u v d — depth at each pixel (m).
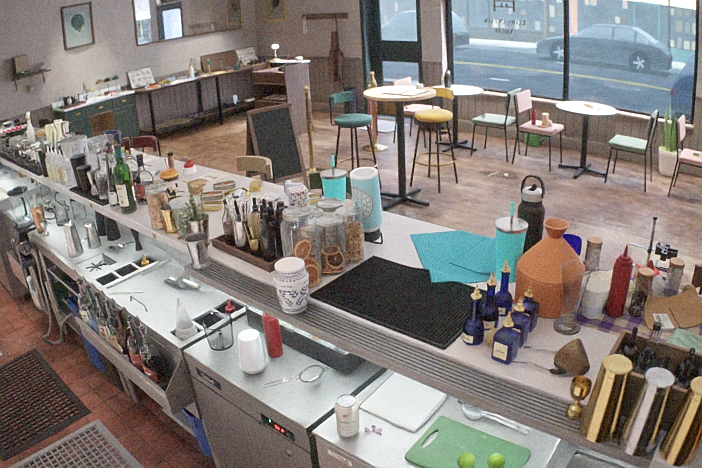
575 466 1.340
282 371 1.770
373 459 1.388
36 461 2.252
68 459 2.289
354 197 1.757
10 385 2.798
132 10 7.660
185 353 1.889
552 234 1.380
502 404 1.133
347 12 8.200
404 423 1.496
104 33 7.407
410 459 1.364
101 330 2.228
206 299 2.275
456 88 6.591
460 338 1.361
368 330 1.442
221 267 1.823
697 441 0.832
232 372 1.772
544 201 5.024
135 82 7.984
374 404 1.581
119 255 2.660
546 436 1.395
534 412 1.096
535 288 1.387
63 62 7.016
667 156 5.453
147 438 2.469
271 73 7.493
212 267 1.832
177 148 7.689
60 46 6.903
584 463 1.321
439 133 7.125
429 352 1.334
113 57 7.648
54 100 7.068
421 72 7.747
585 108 5.420
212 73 8.750
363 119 5.130
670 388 0.865
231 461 2.017
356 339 1.407
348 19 8.258
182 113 8.929
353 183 1.730
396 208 5.055
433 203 5.120
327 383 1.703
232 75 9.542
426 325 1.422
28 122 3.974
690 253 3.838
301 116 7.782
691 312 1.317
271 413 1.620
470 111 7.473
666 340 1.241
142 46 7.991
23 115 6.722
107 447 2.389
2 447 2.296
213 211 2.277
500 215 4.774
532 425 1.084
